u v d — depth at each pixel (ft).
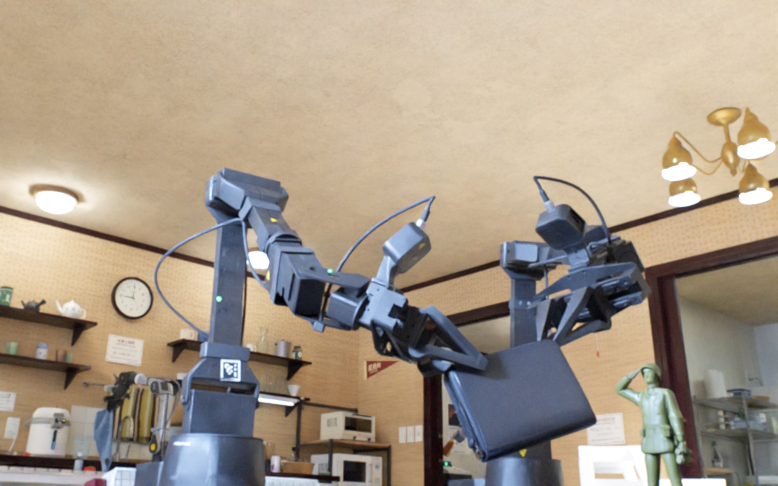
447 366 2.545
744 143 10.066
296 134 12.176
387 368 19.957
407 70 10.369
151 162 13.258
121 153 12.948
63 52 10.127
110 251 16.717
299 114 11.566
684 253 14.374
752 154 10.300
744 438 20.410
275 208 3.234
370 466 18.415
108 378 15.954
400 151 12.669
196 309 17.837
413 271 18.838
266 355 17.932
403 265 2.628
